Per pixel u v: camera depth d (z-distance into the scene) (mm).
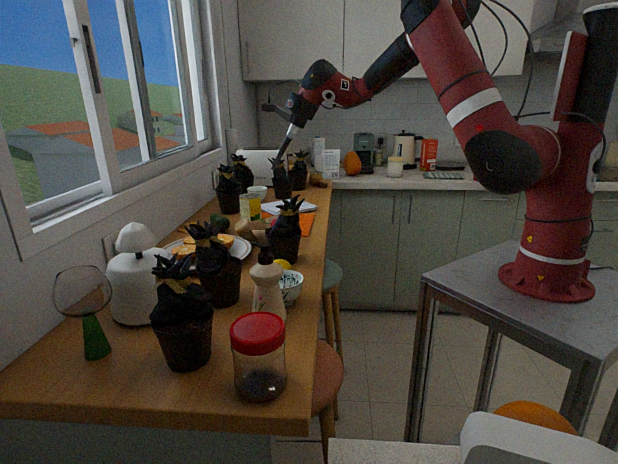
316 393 931
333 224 2212
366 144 2265
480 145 730
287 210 982
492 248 1139
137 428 578
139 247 733
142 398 579
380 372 1922
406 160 2376
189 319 642
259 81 2389
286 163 1853
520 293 883
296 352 678
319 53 2108
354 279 2330
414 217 2155
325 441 956
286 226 973
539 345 755
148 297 738
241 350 531
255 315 590
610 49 713
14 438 610
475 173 773
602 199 1993
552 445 218
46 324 748
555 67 2326
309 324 760
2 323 649
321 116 2547
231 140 1896
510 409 406
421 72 2099
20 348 687
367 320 2365
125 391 594
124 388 600
